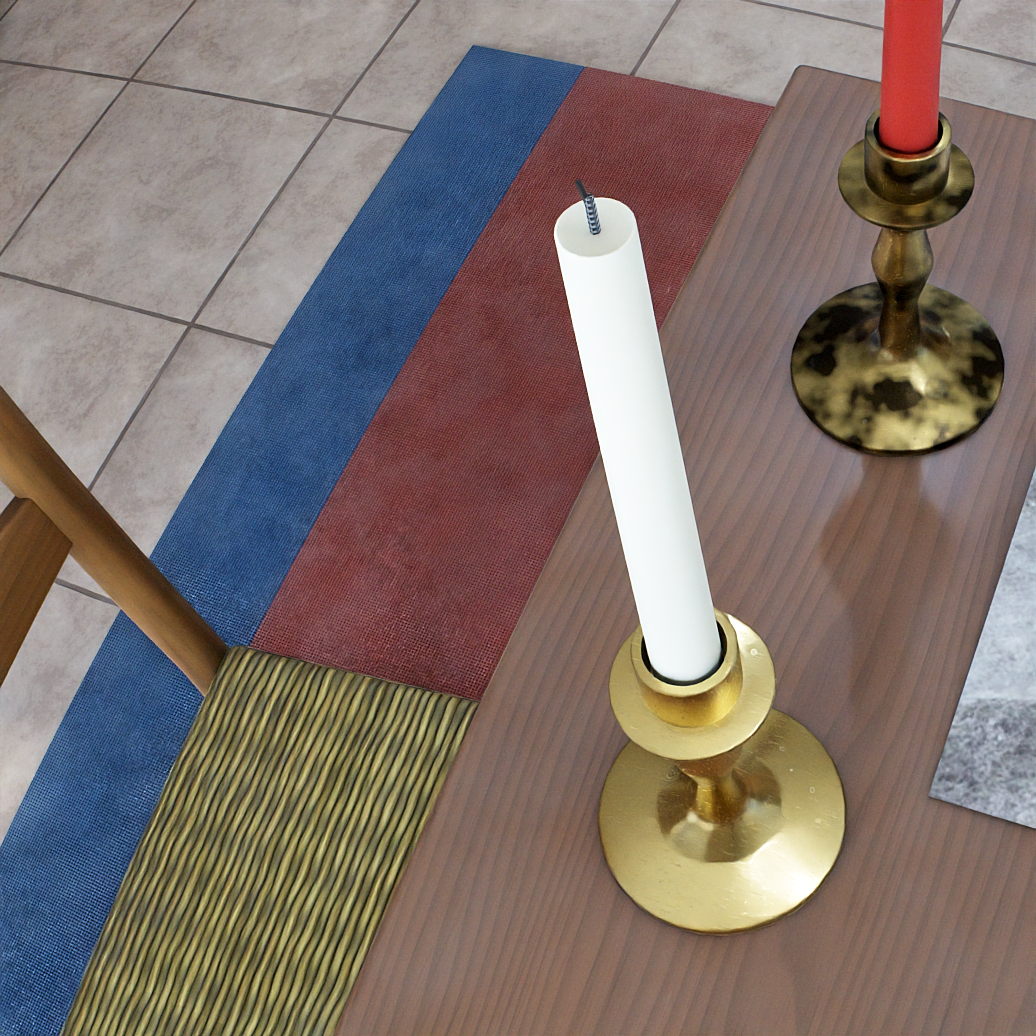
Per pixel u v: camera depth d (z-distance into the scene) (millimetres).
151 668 1427
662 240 1682
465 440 1555
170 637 885
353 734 908
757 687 471
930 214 562
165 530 1501
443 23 1863
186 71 1832
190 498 1519
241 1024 821
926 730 601
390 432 1559
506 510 1516
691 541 387
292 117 1785
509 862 572
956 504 649
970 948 560
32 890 1315
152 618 864
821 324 684
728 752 463
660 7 1874
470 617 1460
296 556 1489
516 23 1861
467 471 1537
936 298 691
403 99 1796
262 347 1616
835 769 588
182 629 888
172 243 1690
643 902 562
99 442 1557
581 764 592
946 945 561
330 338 1616
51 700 1413
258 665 928
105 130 1784
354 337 1616
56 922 1302
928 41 499
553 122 1768
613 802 578
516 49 1837
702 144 1752
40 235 1701
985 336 683
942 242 716
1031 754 594
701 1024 545
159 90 1817
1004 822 584
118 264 1676
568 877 570
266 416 1567
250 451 1546
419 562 1487
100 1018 818
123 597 838
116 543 810
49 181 1744
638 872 565
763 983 553
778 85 1806
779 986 552
